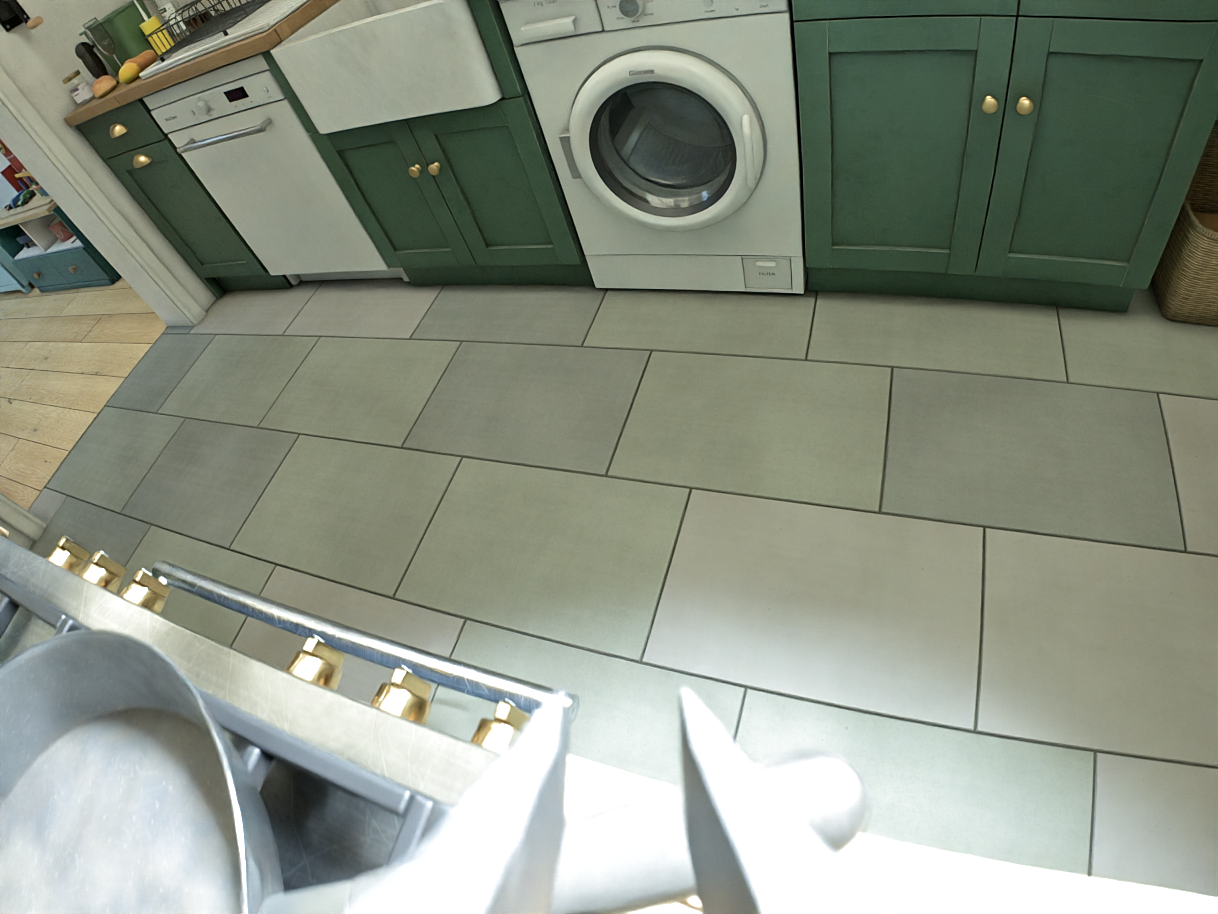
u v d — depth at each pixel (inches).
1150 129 38.57
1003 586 42.97
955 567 44.82
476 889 2.29
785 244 59.94
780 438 55.51
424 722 14.27
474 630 52.21
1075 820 33.19
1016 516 45.63
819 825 5.18
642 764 42.74
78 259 115.78
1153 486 43.52
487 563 55.77
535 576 53.78
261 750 10.43
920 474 49.92
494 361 71.14
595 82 50.44
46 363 108.45
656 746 43.23
